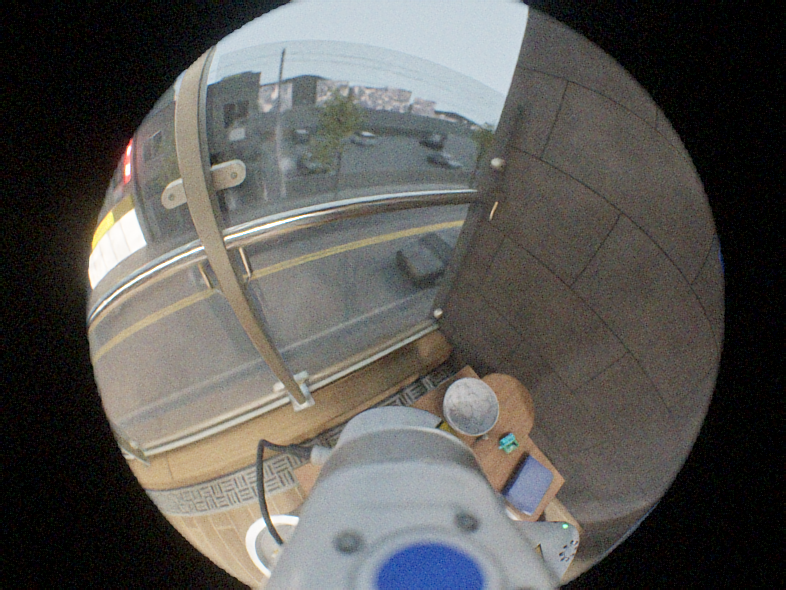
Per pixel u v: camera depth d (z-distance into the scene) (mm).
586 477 661
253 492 682
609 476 545
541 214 618
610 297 507
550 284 678
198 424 679
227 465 623
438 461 62
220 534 424
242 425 760
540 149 523
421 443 70
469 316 1075
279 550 272
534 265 708
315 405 916
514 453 430
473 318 1057
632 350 468
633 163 309
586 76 262
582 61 228
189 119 128
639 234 376
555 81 354
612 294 499
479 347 1085
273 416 832
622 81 162
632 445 461
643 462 395
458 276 1047
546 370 785
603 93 259
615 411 538
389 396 1189
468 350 1164
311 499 50
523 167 598
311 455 97
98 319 121
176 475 453
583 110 347
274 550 267
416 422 110
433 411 482
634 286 430
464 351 1194
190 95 99
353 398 977
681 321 302
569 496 755
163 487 385
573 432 716
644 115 185
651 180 283
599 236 484
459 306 1112
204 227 252
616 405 534
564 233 577
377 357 1097
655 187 281
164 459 466
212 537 374
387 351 1130
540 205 608
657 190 279
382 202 452
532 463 392
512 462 415
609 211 431
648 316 406
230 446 679
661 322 368
